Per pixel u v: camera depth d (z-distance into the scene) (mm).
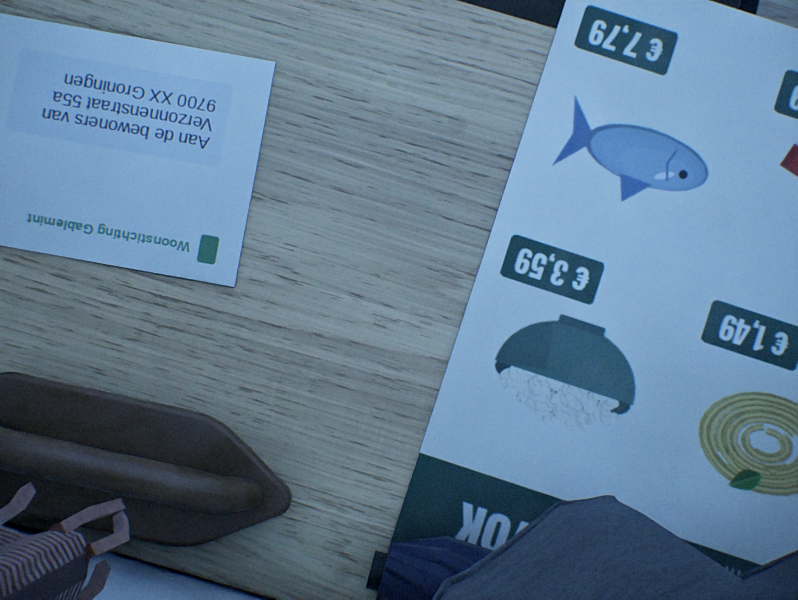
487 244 709
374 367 708
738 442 705
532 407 706
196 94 713
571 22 714
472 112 714
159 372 708
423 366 708
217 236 709
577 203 710
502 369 707
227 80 713
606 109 712
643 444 705
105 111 712
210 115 712
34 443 637
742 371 706
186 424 673
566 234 710
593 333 707
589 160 711
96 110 712
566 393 706
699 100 713
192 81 713
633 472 704
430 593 660
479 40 715
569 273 709
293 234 711
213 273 709
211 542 704
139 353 709
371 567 674
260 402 707
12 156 711
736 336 707
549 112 712
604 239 710
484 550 677
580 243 709
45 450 636
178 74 713
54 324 709
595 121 712
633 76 713
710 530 703
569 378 706
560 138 712
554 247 709
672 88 713
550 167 711
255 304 710
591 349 707
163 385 708
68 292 710
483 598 433
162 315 709
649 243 709
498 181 712
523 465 705
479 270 709
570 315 708
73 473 635
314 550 704
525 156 711
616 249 709
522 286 709
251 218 711
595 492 704
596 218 710
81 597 337
